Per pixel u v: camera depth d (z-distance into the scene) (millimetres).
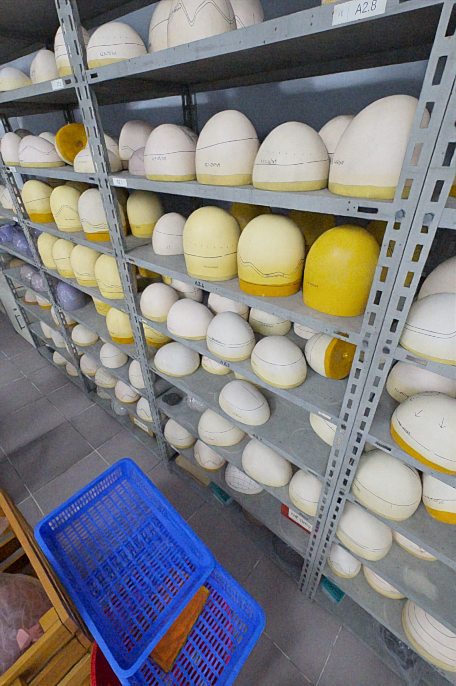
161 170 882
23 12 1315
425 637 1016
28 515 1824
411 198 525
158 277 1734
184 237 947
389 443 778
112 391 2166
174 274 1063
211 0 676
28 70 2091
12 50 1866
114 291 1487
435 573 1009
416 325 621
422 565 1028
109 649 837
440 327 589
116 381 2196
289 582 1520
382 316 644
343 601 1389
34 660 775
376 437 794
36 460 2134
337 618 1349
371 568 1040
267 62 877
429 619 1021
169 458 2010
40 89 1118
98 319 1910
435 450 692
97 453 2167
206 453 1598
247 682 1252
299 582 1440
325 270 725
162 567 1048
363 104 966
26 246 2180
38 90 1129
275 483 1250
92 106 967
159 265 1105
